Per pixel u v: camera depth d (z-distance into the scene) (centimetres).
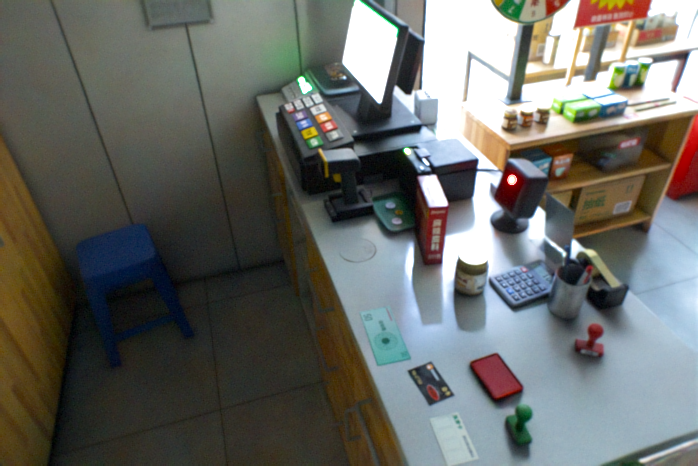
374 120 158.0
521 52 225.7
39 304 189.3
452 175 136.8
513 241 128.6
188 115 206.2
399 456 91.5
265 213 244.6
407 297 114.1
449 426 88.7
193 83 199.5
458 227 133.9
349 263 123.9
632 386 94.0
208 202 231.9
